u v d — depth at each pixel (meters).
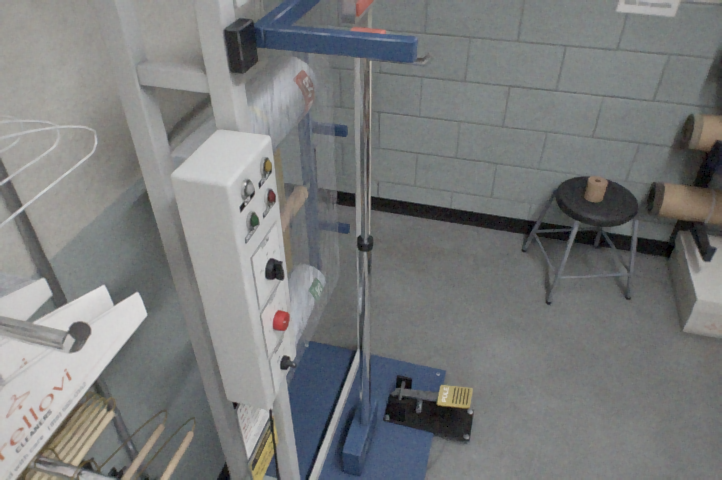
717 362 2.314
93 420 0.931
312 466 1.935
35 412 0.607
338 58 2.687
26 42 0.849
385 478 1.899
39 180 0.918
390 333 2.449
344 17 0.790
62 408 0.648
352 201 3.181
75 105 0.966
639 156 2.571
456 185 2.934
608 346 2.384
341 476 1.906
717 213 2.411
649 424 2.088
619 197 2.451
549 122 2.591
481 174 2.854
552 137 2.631
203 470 1.724
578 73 2.425
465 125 2.716
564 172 2.721
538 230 2.786
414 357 2.343
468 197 2.958
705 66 2.272
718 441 2.032
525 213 2.921
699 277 2.420
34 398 0.602
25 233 0.889
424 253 2.876
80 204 1.018
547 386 2.225
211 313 0.903
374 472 1.916
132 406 1.290
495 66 2.505
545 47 2.397
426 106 2.712
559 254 2.864
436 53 2.542
